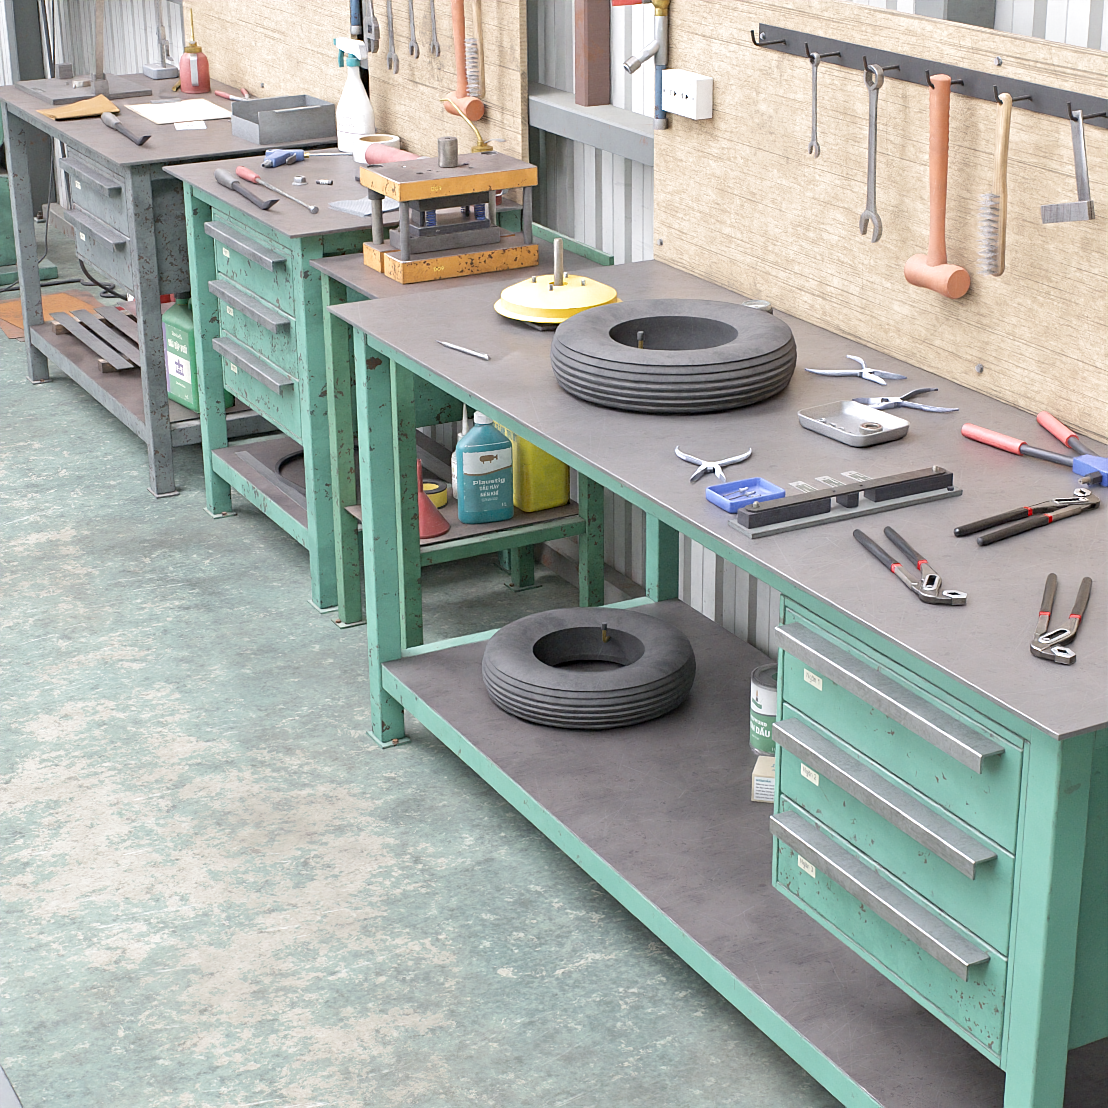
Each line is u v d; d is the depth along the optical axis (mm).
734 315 3560
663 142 4158
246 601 4912
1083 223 3163
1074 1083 2899
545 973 3481
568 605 4869
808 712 2842
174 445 5536
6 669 4587
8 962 3530
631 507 4827
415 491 4375
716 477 3097
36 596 4954
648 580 4454
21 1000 3427
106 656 4642
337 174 5050
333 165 5145
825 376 3540
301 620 4809
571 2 4649
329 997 3425
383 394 3994
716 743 3839
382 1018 3369
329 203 4726
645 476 3104
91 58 7752
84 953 3553
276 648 4670
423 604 4884
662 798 3653
